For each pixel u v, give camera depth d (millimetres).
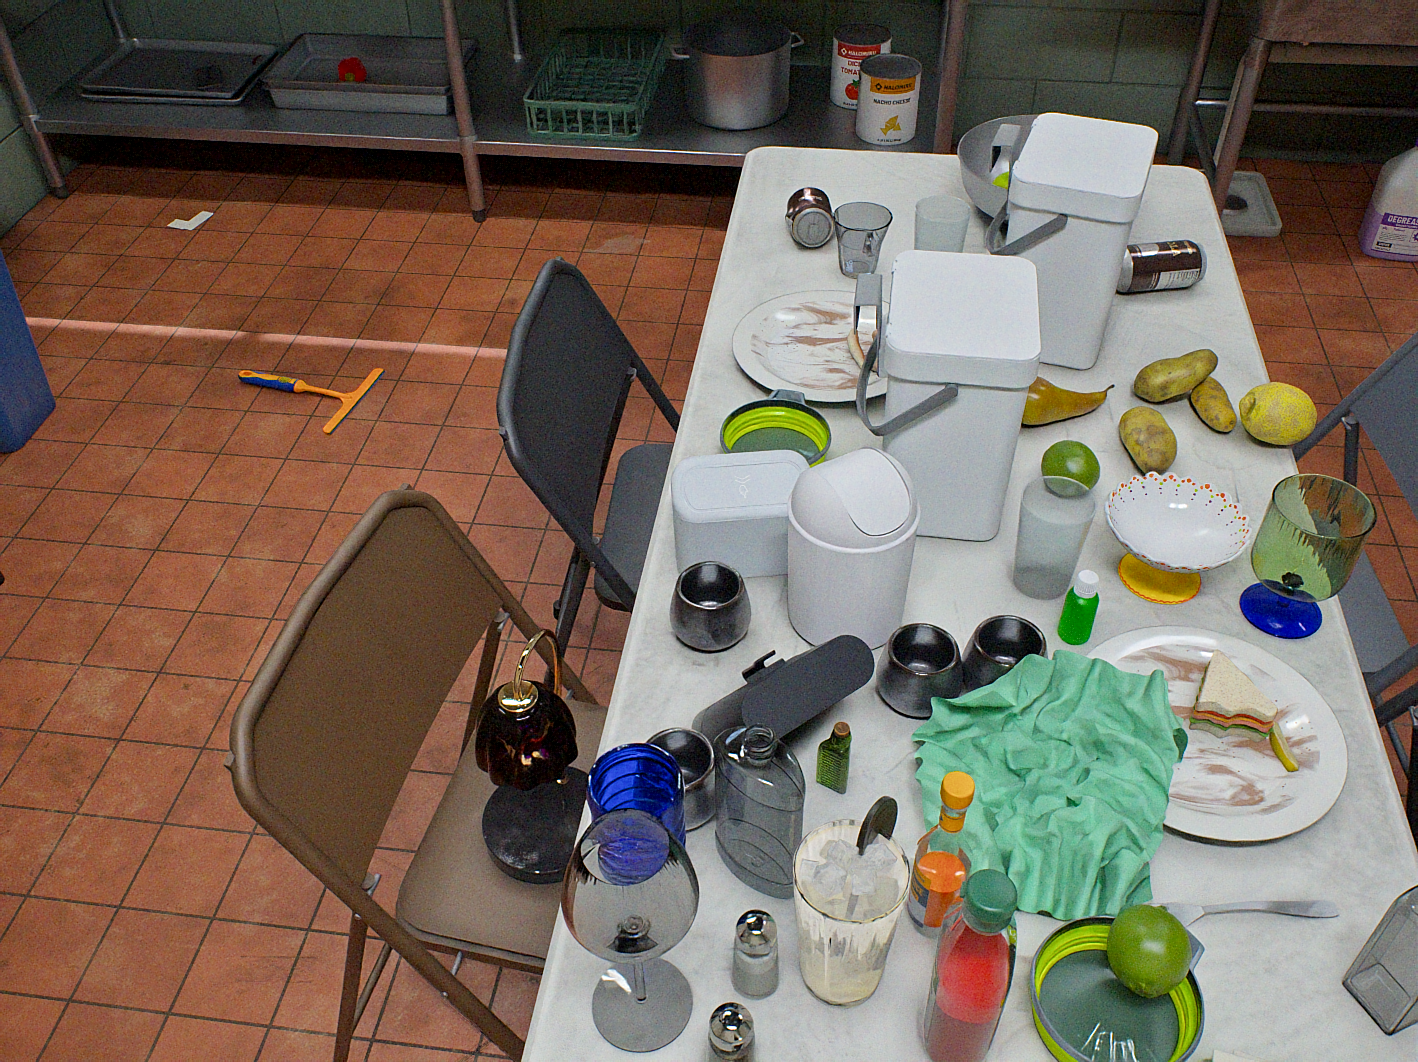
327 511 2615
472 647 1551
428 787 2106
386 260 3339
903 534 1228
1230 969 1062
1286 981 1054
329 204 3565
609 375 1917
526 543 2535
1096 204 1516
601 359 1908
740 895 1120
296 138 3373
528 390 1680
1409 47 3128
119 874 1994
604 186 3617
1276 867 1133
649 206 3528
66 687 2278
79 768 2146
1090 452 1472
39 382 2813
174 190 3640
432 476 2692
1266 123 3608
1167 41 3493
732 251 1922
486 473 2696
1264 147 3655
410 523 1498
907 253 1412
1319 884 1119
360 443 2777
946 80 3033
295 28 3810
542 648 1655
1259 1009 1036
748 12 3595
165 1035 1801
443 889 1440
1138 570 1387
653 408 2853
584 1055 1017
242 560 2512
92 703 2250
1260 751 1220
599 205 3537
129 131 3427
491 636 1623
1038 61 3577
